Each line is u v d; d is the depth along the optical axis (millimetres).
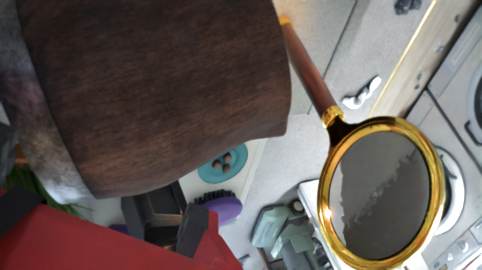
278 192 2561
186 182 691
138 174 273
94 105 237
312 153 2399
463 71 2175
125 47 235
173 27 248
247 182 774
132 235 627
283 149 2235
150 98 246
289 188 2585
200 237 186
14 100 231
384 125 331
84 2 232
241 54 265
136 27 238
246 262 3141
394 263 324
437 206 304
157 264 140
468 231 2329
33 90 231
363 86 2134
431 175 307
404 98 2402
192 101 261
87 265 125
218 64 261
